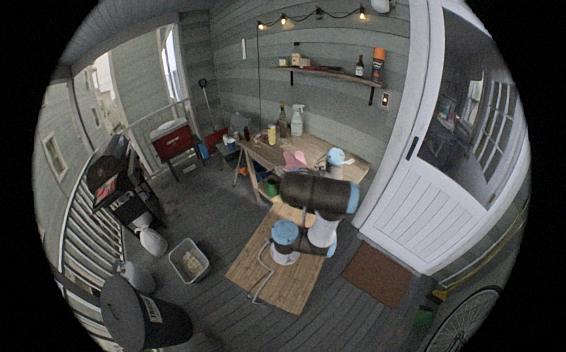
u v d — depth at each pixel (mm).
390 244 1131
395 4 301
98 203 571
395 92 663
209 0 980
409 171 785
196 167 2258
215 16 1296
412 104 608
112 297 283
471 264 398
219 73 1965
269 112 1615
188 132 1808
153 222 1367
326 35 743
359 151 1065
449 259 632
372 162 1017
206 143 2580
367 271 1079
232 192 1861
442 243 678
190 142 1900
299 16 756
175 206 1681
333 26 664
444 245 662
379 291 910
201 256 1239
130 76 2358
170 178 2081
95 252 510
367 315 777
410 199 846
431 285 761
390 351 416
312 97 1126
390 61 575
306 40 860
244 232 1461
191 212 1626
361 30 574
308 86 1102
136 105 2983
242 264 581
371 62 662
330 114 1093
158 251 1124
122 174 849
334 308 886
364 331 669
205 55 1747
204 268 1033
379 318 724
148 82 2929
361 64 638
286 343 686
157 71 2959
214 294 981
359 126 964
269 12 871
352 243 1317
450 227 604
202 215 1604
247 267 572
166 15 871
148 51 2359
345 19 583
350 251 1259
